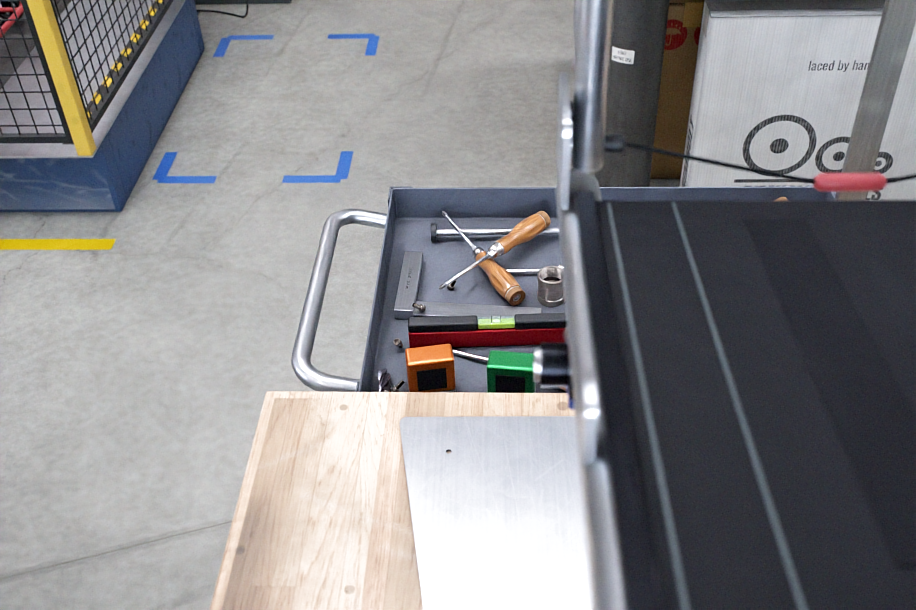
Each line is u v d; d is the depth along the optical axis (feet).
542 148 10.375
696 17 8.761
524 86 11.390
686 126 9.479
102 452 7.370
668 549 1.266
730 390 1.552
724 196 4.884
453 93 11.315
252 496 3.287
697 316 1.739
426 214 5.023
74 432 7.530
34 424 7.605
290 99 11.320
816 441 1.442
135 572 6.566
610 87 8.274
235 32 12.680
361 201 9.738
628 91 8.206
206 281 8.864
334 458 3.401
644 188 4.871
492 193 4.924
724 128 8.318
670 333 1.694
